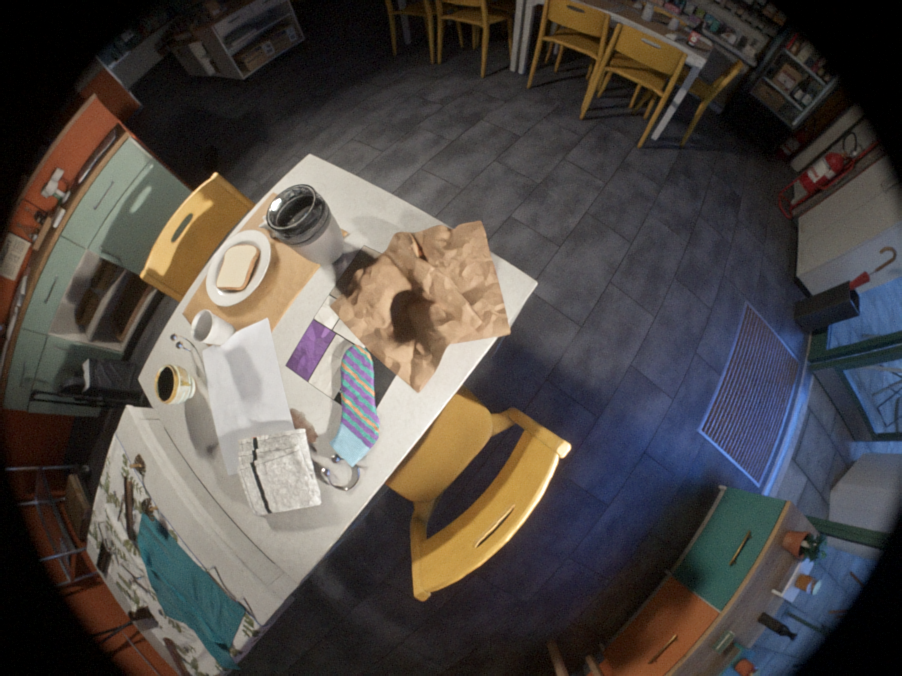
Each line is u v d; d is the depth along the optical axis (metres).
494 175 1.485
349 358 0.528
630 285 1.342
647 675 0.612
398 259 0.559
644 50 0.904
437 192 1.467
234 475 0.493
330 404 0.520
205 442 0.507
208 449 0.504
